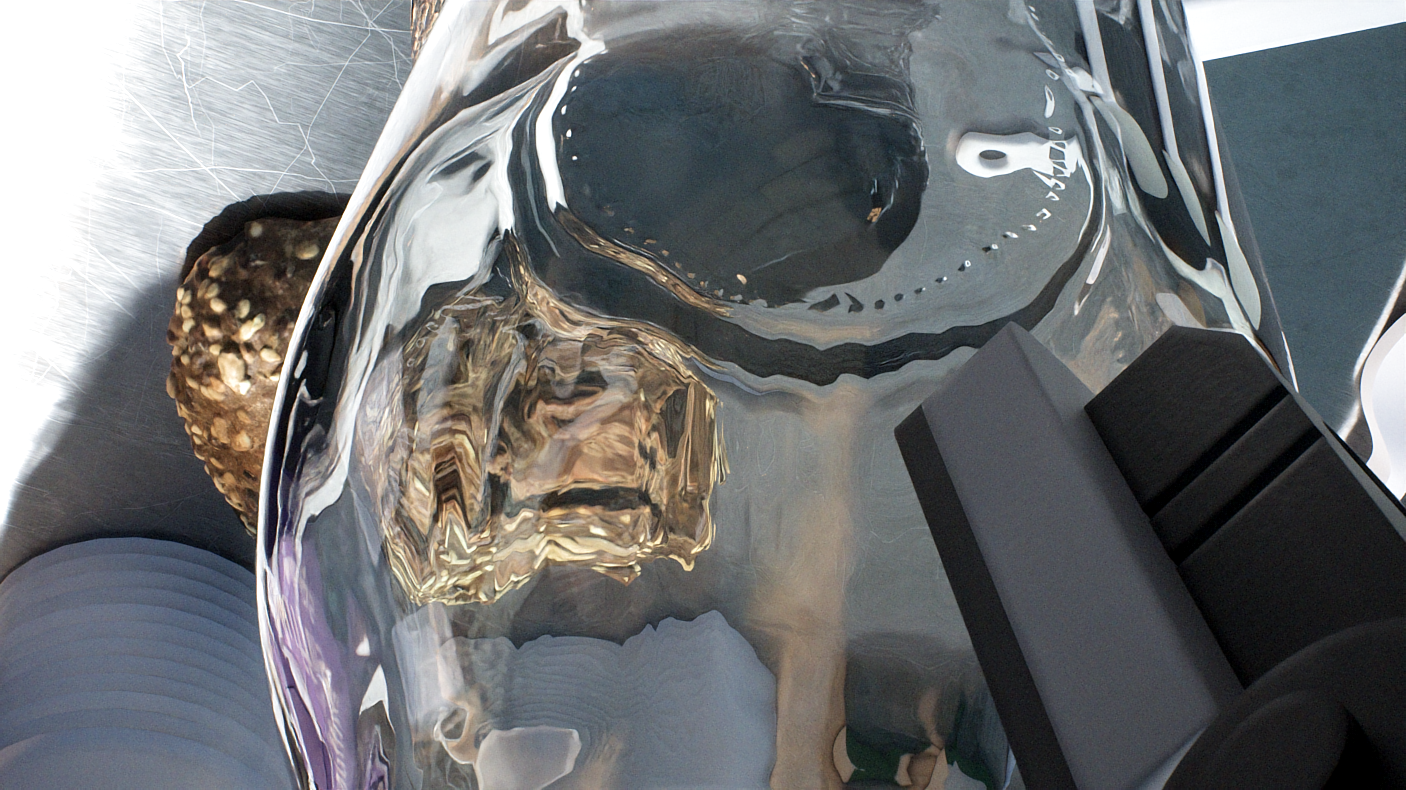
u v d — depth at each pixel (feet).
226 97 1.586
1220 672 0.249
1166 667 0.242
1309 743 0.201
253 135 1.610
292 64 1.573
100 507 1.840
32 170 1.613
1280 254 1.758
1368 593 0.248
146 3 1.529
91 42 1.546
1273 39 1.585
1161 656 0.244
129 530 1.860
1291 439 0.281
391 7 1.549
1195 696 0.235
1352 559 0.254
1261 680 0.222
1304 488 0.271
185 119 1.596
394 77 1.587
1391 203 1.732
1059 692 0.254
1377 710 0.205
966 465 0.310
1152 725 0.237
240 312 1.628
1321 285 1.782
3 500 1.827
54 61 1.554
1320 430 0.281
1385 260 1.770
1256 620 0.260
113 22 1.537
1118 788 0.234
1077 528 0.276
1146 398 0.315
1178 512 0.289
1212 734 0.222
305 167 1.632
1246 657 0.257
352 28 1.558
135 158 1.614
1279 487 0.275
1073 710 0.250
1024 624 0.270
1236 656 0.259
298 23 1.551
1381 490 0.314
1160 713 0.237
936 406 0.330
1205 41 1.585
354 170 1.638
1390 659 0.209
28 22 1.531
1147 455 0.305
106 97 1.577
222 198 1.644
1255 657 0.256
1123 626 0.254
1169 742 0.232
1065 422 0.300
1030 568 0.278
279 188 1.643
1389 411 1.847
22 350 1.724
